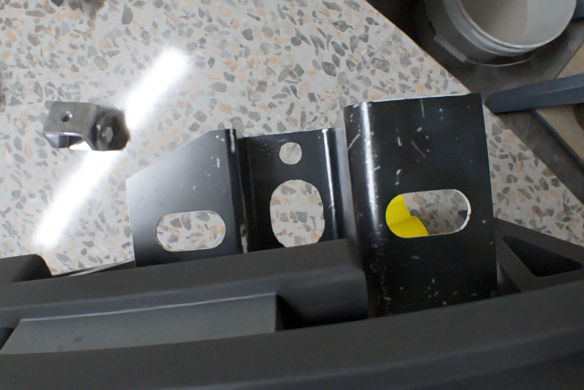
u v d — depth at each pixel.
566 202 0.384
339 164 0.113
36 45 0.365
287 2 0.360
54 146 0.348
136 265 0.107
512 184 0.382
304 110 0.374
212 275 0.058
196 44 0.366
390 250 0.088
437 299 0.088
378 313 0.090
